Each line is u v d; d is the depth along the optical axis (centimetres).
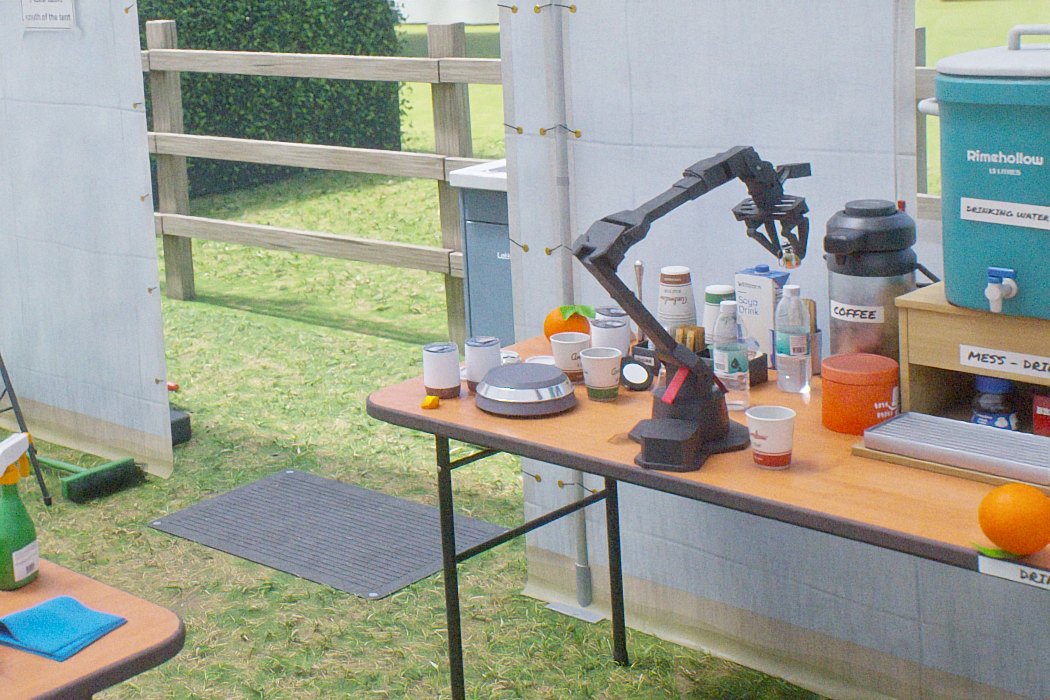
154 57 772.2
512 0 419.8
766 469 304.8
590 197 411.7
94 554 488.3
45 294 590.4
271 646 424.0
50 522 520.0
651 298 403.4
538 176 422.0
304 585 458.9
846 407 319.7
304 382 641.8
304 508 513.5
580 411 343.3
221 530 501.3
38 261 590.5
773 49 370.3
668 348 317.5
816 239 370.0
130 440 566.4
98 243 563.2
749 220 326.7
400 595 448.2
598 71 404.3
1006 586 352.8
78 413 586.3
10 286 606.0
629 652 408.4
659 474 306.2
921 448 300.1
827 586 382.1
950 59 303.5
